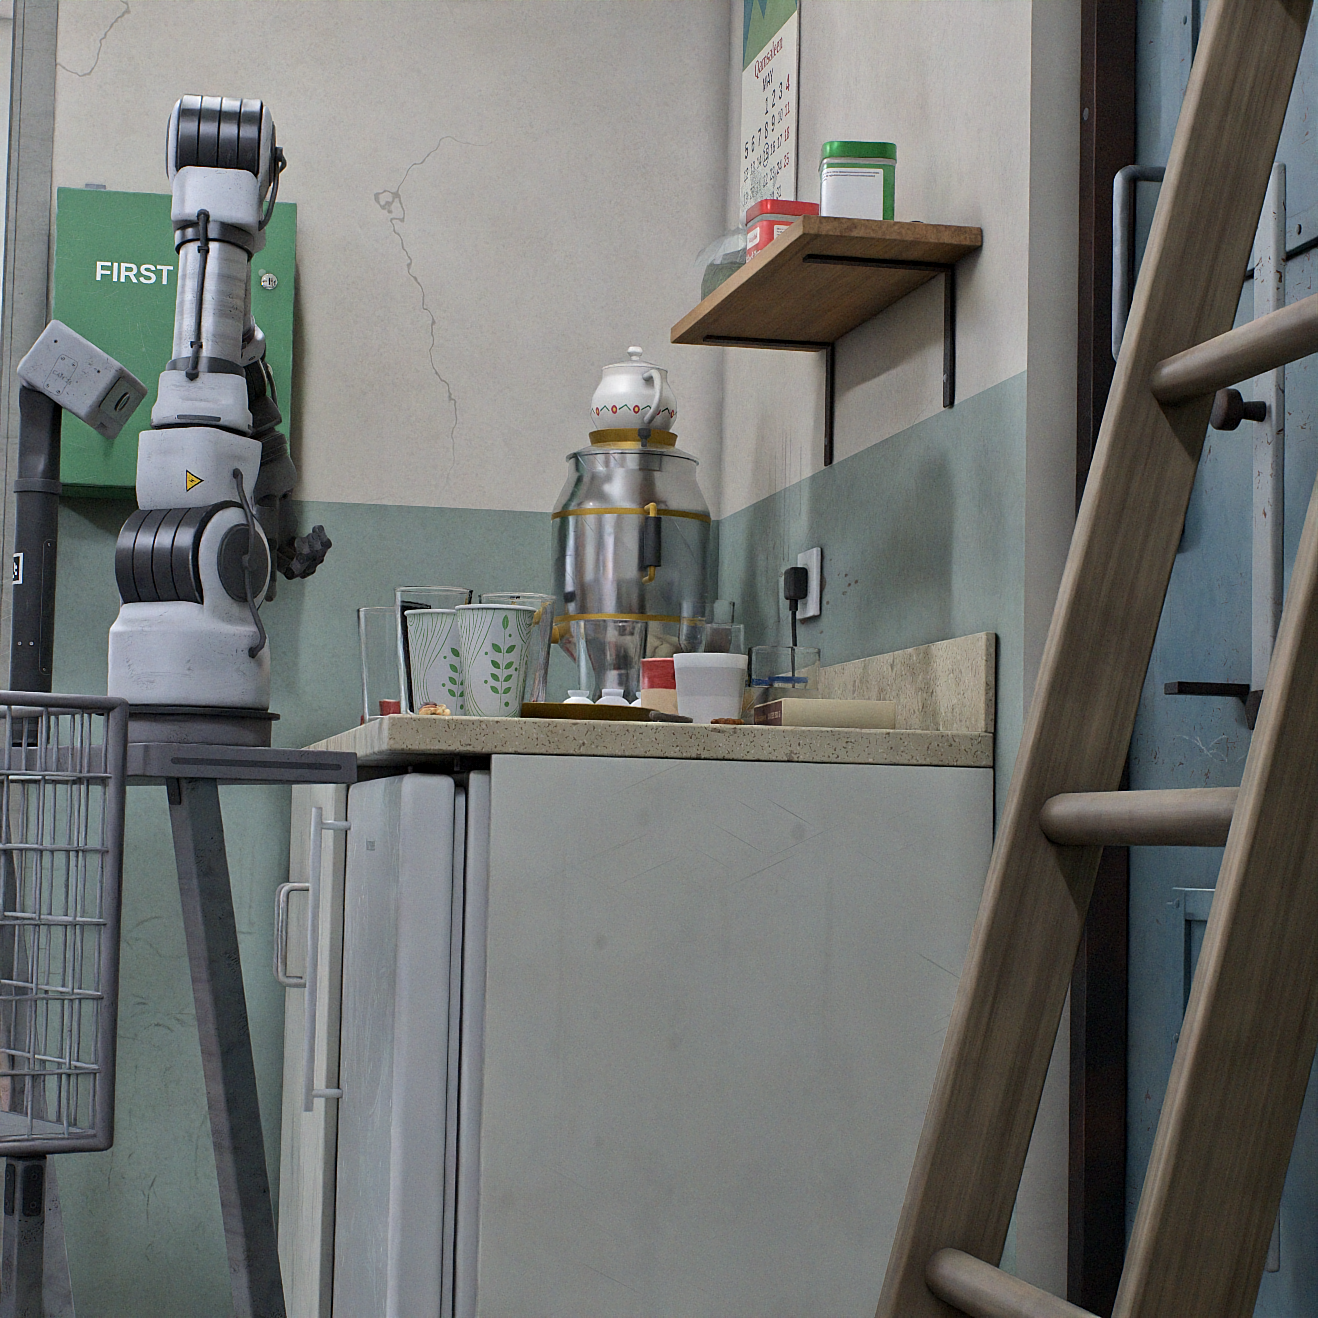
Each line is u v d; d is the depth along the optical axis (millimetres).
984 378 2739
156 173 3747
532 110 3865
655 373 3460
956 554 2808
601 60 3891
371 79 3819
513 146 3856
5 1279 2327
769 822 2609
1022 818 1574
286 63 3795
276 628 3742
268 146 2665
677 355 3886
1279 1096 1244
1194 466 1610
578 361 3855
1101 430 1617
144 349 3598
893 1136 2615
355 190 3804
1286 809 1254
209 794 2442
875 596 3094
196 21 3773
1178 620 2466
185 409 2579
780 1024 2599
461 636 2621
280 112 3789
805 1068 2601
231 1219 2454
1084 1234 2527
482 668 2604
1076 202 2636
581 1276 2543
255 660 2573
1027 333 2617
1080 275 2622
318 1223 3085
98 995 2367
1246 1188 1238
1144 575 1599
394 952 2575
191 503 2572
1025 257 2630
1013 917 1569
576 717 2690
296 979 3430
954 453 2827
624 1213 2556
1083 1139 2533
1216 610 2383
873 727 2682
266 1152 3693
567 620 3464
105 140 3736
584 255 3867
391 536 3783
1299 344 1421
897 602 3008
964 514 2787
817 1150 2598
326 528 3765
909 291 2989
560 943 2559
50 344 2775
